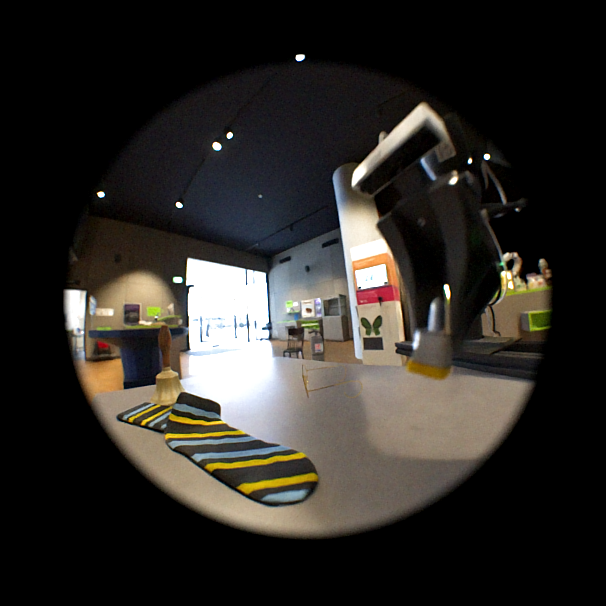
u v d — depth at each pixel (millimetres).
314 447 169
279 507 93
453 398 217
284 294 8595
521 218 5299
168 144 2477
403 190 134
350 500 96
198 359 4191
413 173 119
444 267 149
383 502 88
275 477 119
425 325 139
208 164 3243
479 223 95
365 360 2604
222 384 393
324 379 400
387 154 111
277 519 82
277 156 3352
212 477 119
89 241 3492
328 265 7095
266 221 5972
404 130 94
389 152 109
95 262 3649
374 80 1778
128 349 1212
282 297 8671
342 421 217
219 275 8939
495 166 3080
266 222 6036
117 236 4194
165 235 5521
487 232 108
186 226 5501
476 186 139
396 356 2324
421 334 110
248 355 4619
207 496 96
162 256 5401
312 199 4992
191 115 2066
